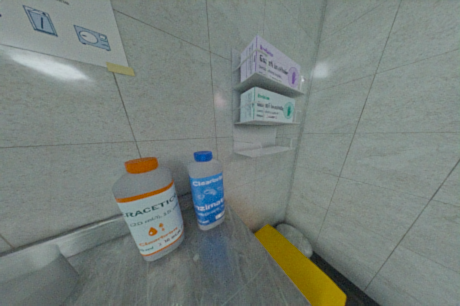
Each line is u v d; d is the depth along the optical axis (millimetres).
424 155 307
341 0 386
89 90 161
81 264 173
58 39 137
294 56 405
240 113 311
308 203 623
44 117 146
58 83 145
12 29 120
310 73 499
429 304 342
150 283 149
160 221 162
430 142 296
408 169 332
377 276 432
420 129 305
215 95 272
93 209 197
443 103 274
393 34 314
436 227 310
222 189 225
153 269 164
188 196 284
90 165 181
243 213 478
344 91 420
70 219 184
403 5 295
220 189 218
